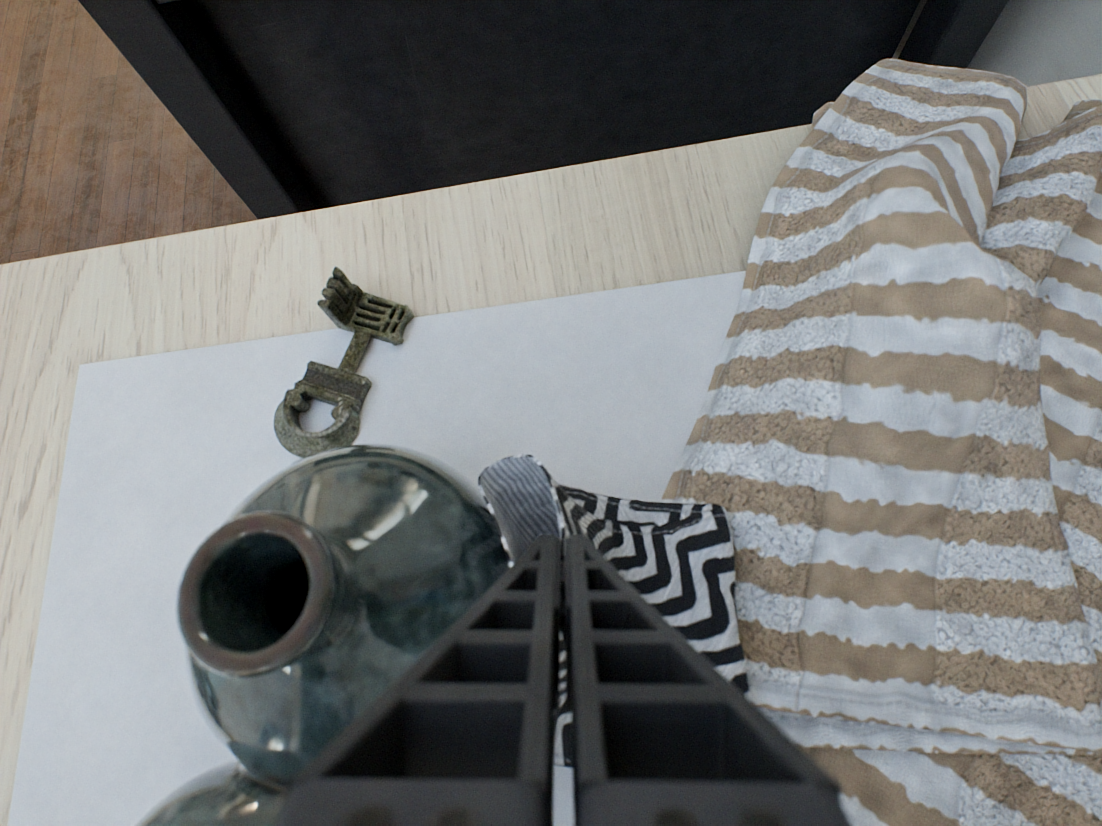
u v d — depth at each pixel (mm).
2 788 220
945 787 195
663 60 549
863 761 199
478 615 107
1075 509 220
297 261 285
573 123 601
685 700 83
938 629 202
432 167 627
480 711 83
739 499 208
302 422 257
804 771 69
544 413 250
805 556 200
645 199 282
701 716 83
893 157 223
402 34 492
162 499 250
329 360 266
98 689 228
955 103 266
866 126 270
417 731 84
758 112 622
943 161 225
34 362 277
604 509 228
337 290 253
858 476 194
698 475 222
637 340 258
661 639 99
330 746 73
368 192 646
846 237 222
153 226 1255
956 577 204
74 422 265
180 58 435
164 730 221
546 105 576
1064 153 248
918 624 202
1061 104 282
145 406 265
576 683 86
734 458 215
